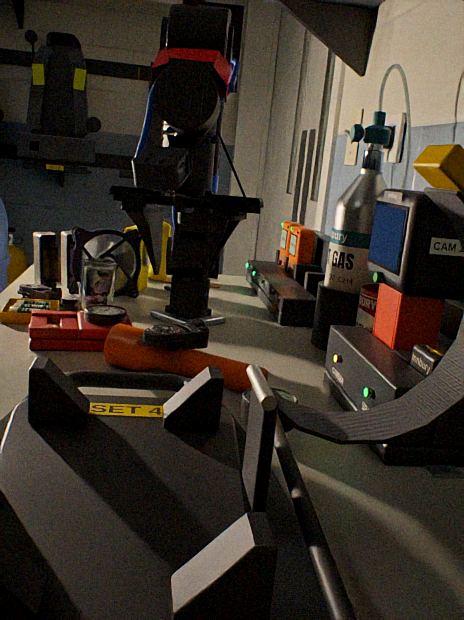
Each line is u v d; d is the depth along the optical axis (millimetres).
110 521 362
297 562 372
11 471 405
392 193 660
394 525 462
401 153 1067
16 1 2834
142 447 458
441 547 440
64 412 479
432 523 470
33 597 276
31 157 2927
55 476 405
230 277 1397
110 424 492
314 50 2344
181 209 675
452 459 563
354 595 380
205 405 493
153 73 636
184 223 915
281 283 1126
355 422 409
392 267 644
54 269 1070
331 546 428
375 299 773
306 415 402
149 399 551
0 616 267
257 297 1215
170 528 361
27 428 469
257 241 3273
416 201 610
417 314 658
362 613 365
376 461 564
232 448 472
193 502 392
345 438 384
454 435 558
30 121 2892
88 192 3232
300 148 2454
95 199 3245
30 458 425
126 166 3212
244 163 3195
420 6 1029
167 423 492
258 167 3209
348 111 1377
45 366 476
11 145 3115
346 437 386
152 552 337
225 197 676
